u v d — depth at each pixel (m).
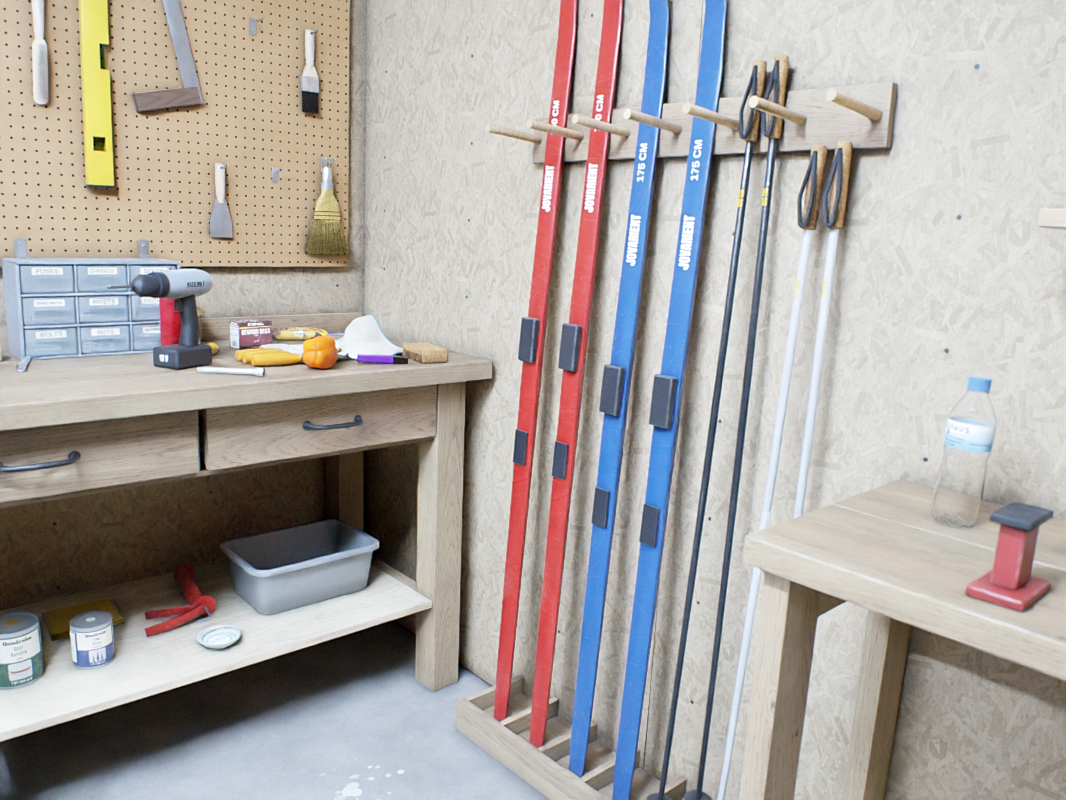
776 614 1.069
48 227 1.938
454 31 2.111
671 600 1.761
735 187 1.542
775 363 1.517
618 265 1.778
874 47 1.320
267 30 2.199
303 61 2.281
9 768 1.820
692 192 1.558
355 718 2.090
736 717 1.511
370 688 2.231
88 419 1.484
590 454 1.899
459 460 2.145
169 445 1.642
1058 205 1.149
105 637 1.773
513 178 2.000
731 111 1.506
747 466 1.585
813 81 1.404
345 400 1.892
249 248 2.275
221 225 2.200
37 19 1.819
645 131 1.640
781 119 1.418
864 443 1.403
